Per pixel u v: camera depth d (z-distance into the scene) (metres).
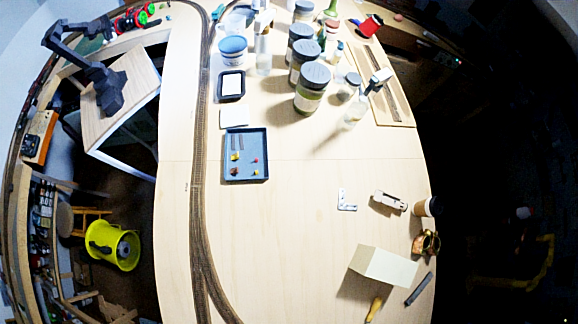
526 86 1.156
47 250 0.512
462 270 1.366
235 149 0.504
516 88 1.428
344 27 0.777
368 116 0.593
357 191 0.503
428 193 0.524
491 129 2.013
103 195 1.211
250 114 0.548
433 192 1.669
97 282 0.960
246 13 0.672
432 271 0.432
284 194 0.481
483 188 1.791
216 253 0.413
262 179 0.477
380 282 0.418
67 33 0.695
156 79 0.602
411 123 0.597
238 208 0.457
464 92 1.373
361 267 0.372
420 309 0.383
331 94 0.605
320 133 0.550
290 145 0.528
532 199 1.143
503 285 0.756
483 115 2.050
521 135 1.540
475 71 1.021
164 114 0.521
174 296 0.353
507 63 1.172
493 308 0.915
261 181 0.486
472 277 1.312
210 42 0.641
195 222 0.425
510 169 1.732
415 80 1.351
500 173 1.967
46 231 0.564
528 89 1.124
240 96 0.538
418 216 0.470
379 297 0.386
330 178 0.508
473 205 1.676
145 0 0.826
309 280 0.412
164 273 0.371
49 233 0.593
